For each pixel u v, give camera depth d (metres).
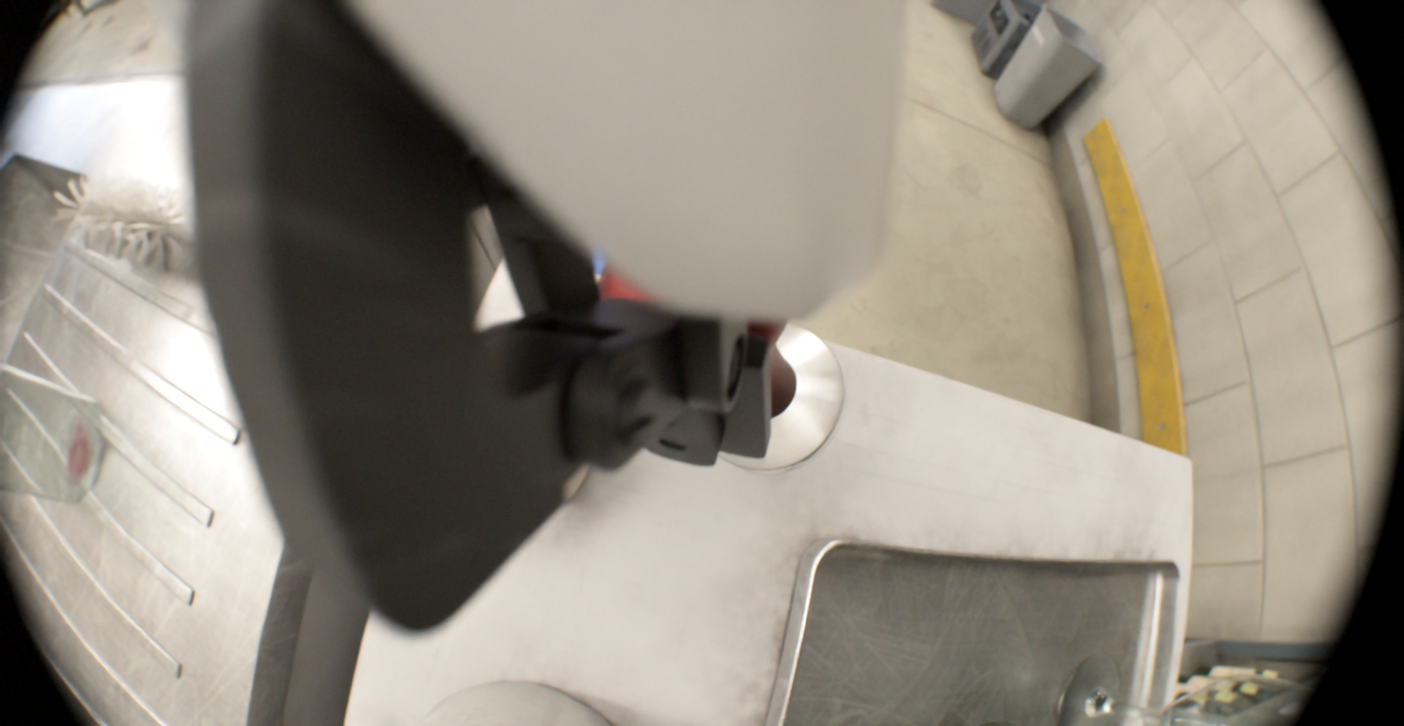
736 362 0.063
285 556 0.156
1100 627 0.198
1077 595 0.206
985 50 1.833
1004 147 1.653
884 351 1.230
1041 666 0.189
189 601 0.132
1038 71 1.457
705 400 0.058
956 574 0.207
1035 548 0.218
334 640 0.197
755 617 0.196
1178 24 0.901
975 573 0.208
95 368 0.160
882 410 0.239
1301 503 0.451
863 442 0.231
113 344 0.166
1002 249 1.431
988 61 1.792
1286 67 0.513
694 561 0.203
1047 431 0.245
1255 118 0.655
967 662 0.190
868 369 0.247
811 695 0.181
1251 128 0.674
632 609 0.192
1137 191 1.164
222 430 0.165
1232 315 0.752
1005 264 1.408
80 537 0.123
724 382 0.055
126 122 0.230
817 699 0.180
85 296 0.173
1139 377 1.049
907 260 1.352
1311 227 0.507
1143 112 1.127
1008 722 0.176
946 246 1.396
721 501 0.214
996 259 1.409
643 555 0.201
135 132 0.226
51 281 0.169
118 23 1.666
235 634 0.134
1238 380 0.706
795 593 0.195
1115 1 1.218
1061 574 0.210
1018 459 0.237
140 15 1.684
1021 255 1.436
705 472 0.218
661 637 0.188
